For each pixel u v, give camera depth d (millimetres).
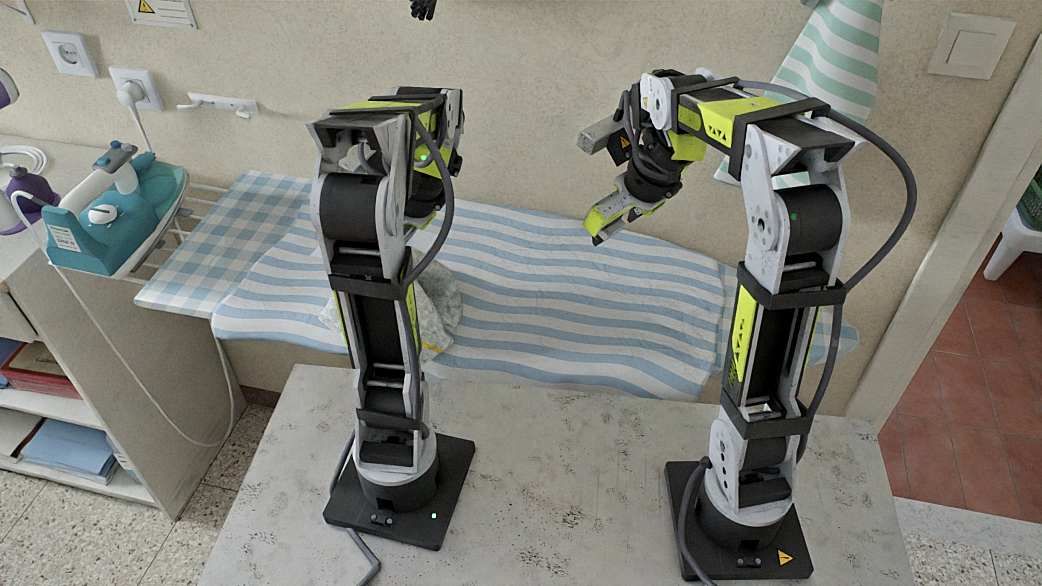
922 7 962
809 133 582
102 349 1468
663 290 1150
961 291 1257
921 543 1773
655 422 934
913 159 1114
